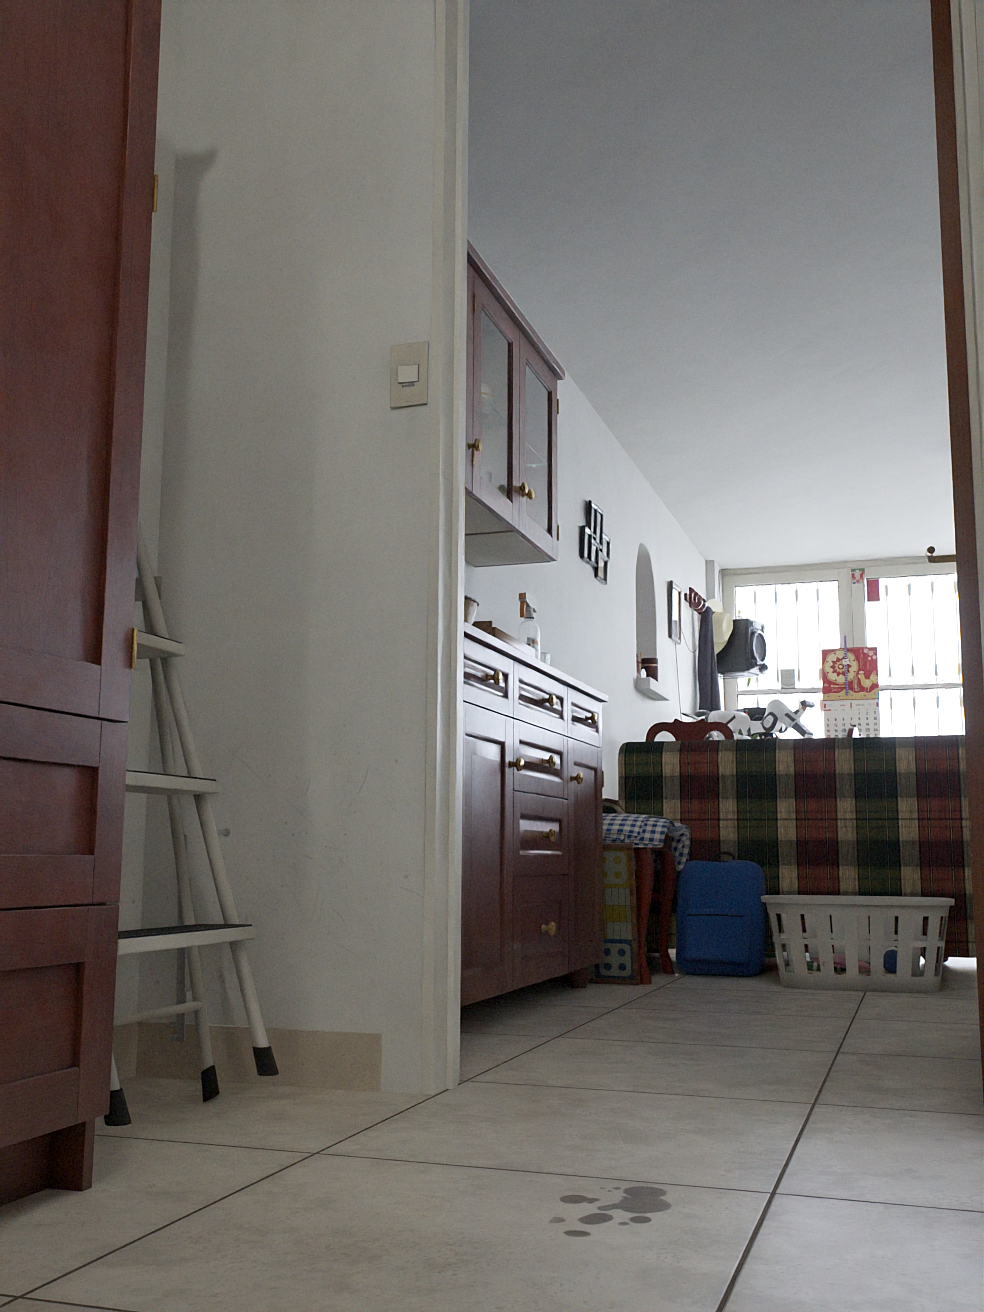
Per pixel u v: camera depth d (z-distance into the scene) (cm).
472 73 326.6
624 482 623.6
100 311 153.2
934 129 350.6
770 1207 140.1
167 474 237.3
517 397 362.3
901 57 319.4
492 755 289.3
